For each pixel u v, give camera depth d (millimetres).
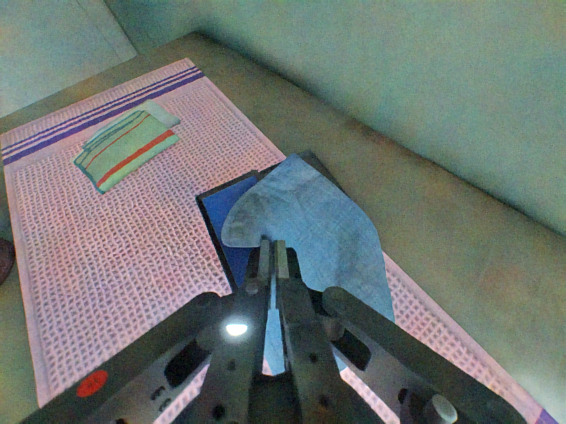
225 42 342
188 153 227
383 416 124
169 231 184
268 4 233
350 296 74
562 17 108
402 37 166
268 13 242
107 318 152
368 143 234
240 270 153
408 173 213
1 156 234
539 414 123
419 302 154
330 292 75
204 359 67
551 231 182
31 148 235
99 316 152
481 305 155
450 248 176
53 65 636
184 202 198
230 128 244
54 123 255
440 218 189
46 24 577
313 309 67
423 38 157
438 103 181
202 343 68
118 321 151
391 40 173
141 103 270
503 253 173
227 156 224
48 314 153
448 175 211
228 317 68
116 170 196
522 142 158
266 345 140
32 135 245
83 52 667
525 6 114
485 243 177
